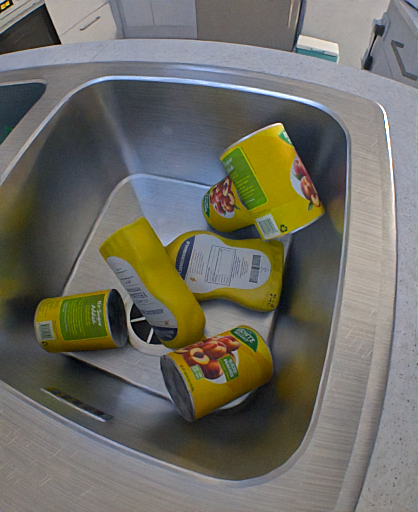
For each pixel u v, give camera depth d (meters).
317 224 0.289
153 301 0.289
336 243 0.213
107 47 0.345
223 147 0.365
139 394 0.308
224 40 1.740
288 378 0.230
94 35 1.658
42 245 0.331
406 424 0.145
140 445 0.163
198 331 0.306
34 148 0.275
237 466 0.165
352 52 1.485
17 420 0.156
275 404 0.238
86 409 0.190
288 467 0.142
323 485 0.134
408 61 0.472
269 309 0.331
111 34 1.825
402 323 0.172
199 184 0.452
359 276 0.185
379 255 0.190
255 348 0.277
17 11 1.002
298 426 0.167
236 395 0.261
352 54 1.498
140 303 0.310
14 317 0.302
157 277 0.284
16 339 0.290
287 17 1.435
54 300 0.321
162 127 0.362
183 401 0.253
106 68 0.312
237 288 0.334
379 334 0.168
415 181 0.219
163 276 0.288
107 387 0.286
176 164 0.425
